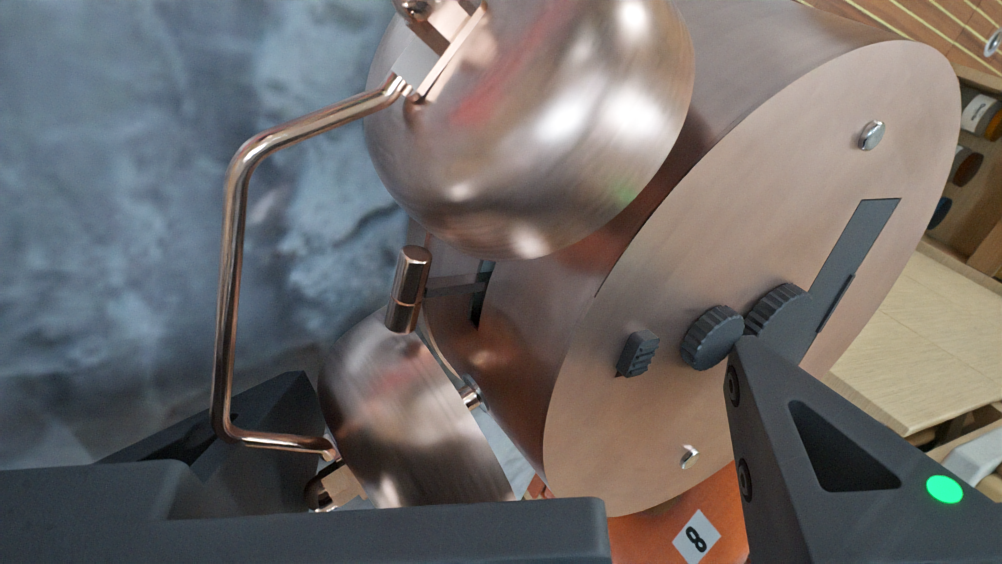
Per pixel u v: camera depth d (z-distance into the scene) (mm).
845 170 120
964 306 1046
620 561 707
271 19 105
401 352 116
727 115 96
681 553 646
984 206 1423
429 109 87
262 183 119
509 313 114
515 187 83
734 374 127
